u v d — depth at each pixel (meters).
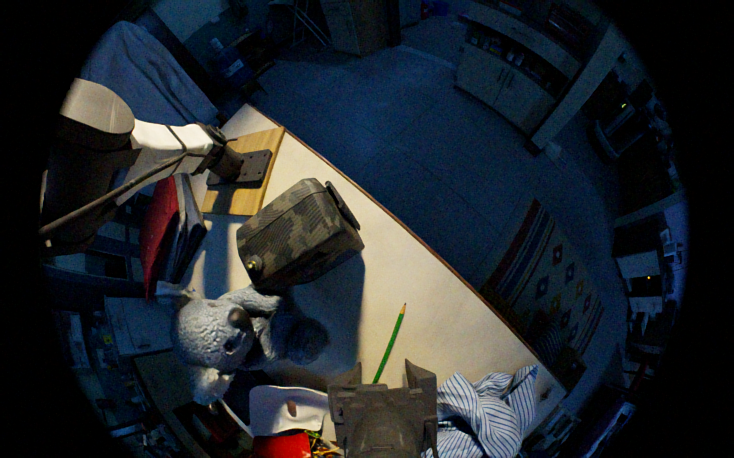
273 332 0.212
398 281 0.259
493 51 0.658
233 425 0.825
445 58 1.298
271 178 0.330
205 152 0.198
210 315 0.132
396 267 0.264
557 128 0.639
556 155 0.867
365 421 0.105
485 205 0.969
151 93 0.201
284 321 0.226
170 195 0.270
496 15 0.379
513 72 0.656
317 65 1.502
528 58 0.561
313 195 0.146
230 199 0.323
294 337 0.215
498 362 0.203
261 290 0.242
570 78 0.341
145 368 0.414
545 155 0.955
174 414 0.345
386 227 0.278
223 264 0.310
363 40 1.230
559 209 0.864
